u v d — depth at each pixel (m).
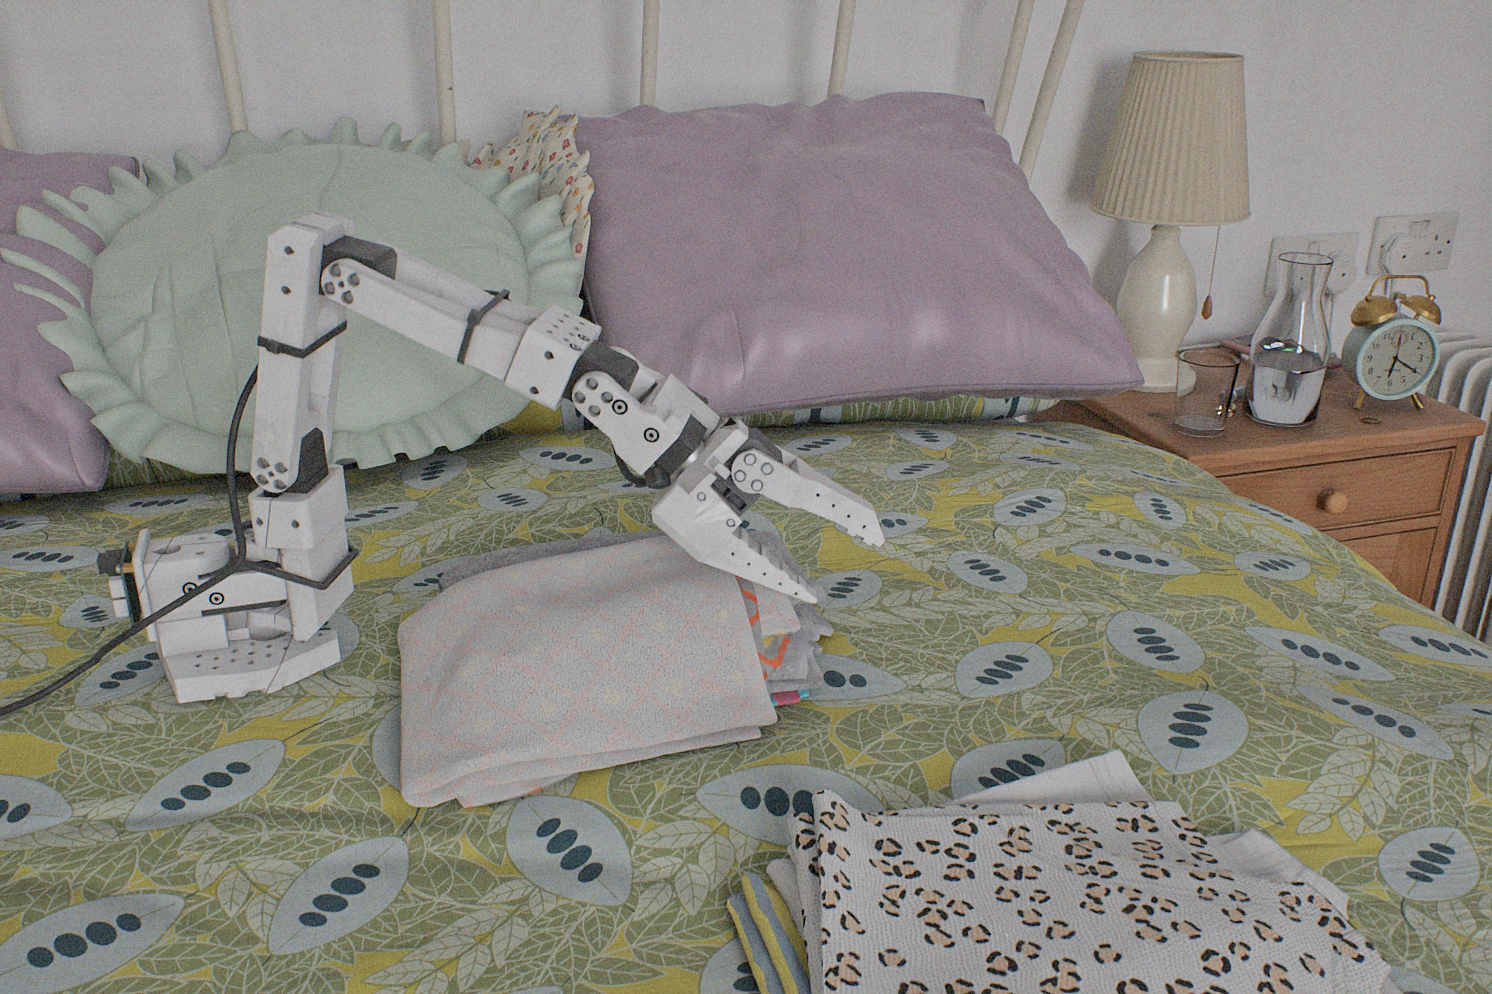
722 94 1.544
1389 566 1.620
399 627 0.716
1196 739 0.670
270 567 0.704
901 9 1.566
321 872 0.597
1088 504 0.988
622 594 0.696
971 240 1.213
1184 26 1.678
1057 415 1.742
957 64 1.612
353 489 1.038
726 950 0.547
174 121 1.389
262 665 0.718
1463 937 0.557
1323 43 1.745
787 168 1.243
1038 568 0.887
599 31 1.477
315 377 0.701
